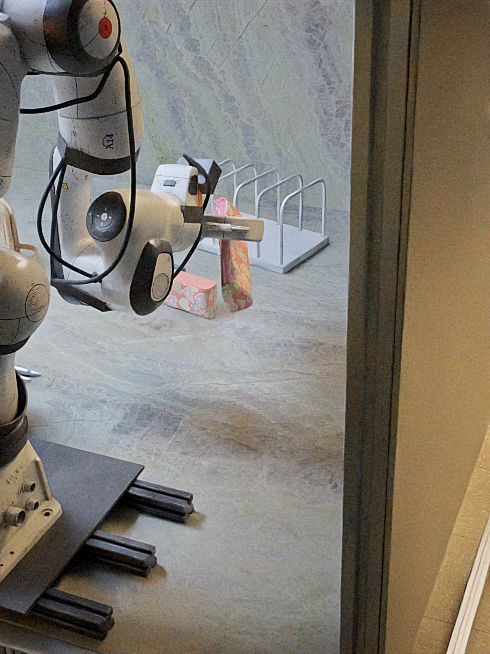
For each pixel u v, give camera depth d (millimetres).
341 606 914
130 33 2178
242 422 1485
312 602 1160
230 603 1163
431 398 921
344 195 2159
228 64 2119
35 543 1213
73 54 1080
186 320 1767
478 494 2671
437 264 830
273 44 2055
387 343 753
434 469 1018
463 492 1299
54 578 1162
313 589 1178
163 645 1110
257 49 2075
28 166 2476
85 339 1719
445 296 896
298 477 1365
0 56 1051
